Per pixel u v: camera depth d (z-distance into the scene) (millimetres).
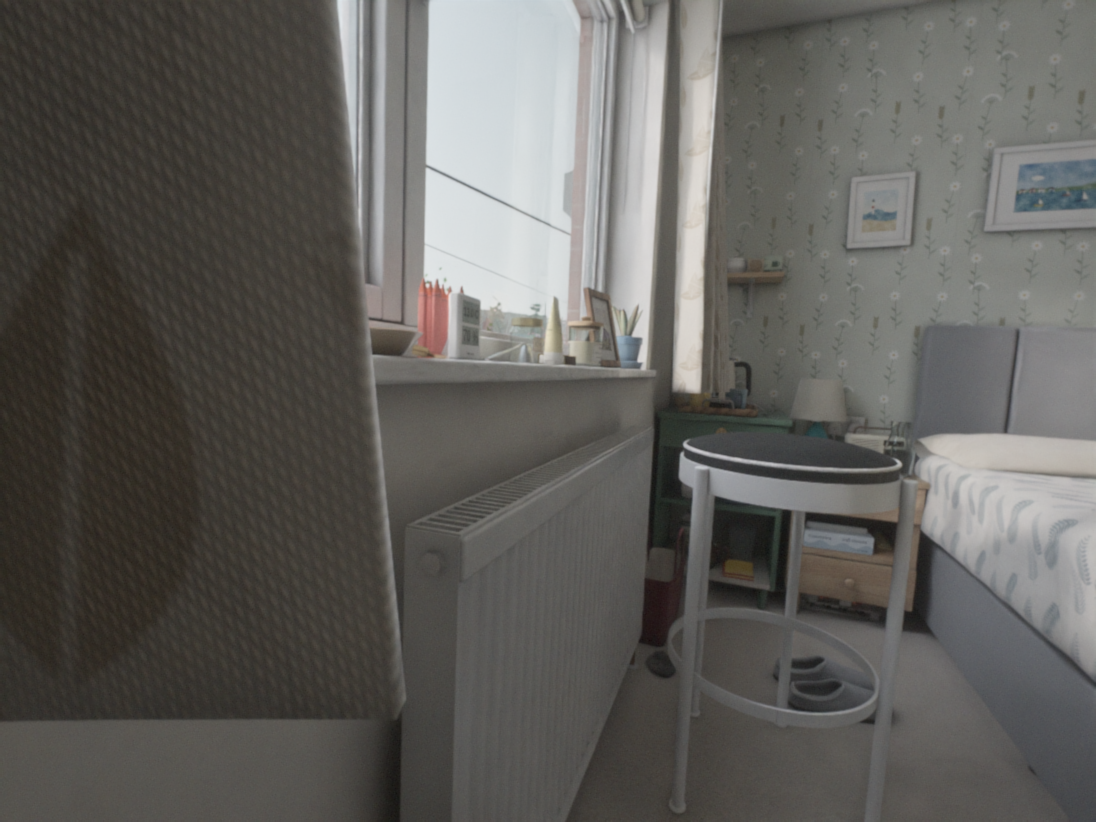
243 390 88
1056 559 1055
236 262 86
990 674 1397
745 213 2306
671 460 2366
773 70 2225
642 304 1824
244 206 85
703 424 2011
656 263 1881
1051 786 1108
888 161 2106
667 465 2247
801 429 2294
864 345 2185
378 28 721
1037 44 1918
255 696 94
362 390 87
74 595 93
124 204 85
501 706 594
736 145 2298
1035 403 1933
